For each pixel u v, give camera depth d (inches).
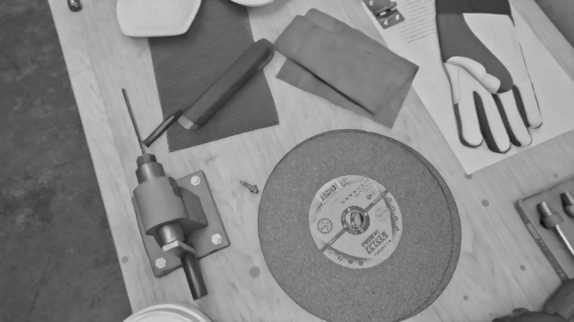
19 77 59.21
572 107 20.68
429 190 18.34
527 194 18.39
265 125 19.88
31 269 49.28
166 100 20.31
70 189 53.09
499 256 17.83
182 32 20.45
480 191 18.93
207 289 17.05
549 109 20.61
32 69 59.76
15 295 48.15
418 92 20.83
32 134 55.89
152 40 21.65
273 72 21.13
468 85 20.42
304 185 18.30
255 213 18.31
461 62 20.43
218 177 18.91
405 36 22.13
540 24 22.66
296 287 16.65
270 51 20.27
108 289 48.59
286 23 22.34
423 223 17.76
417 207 18.03
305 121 20.10
